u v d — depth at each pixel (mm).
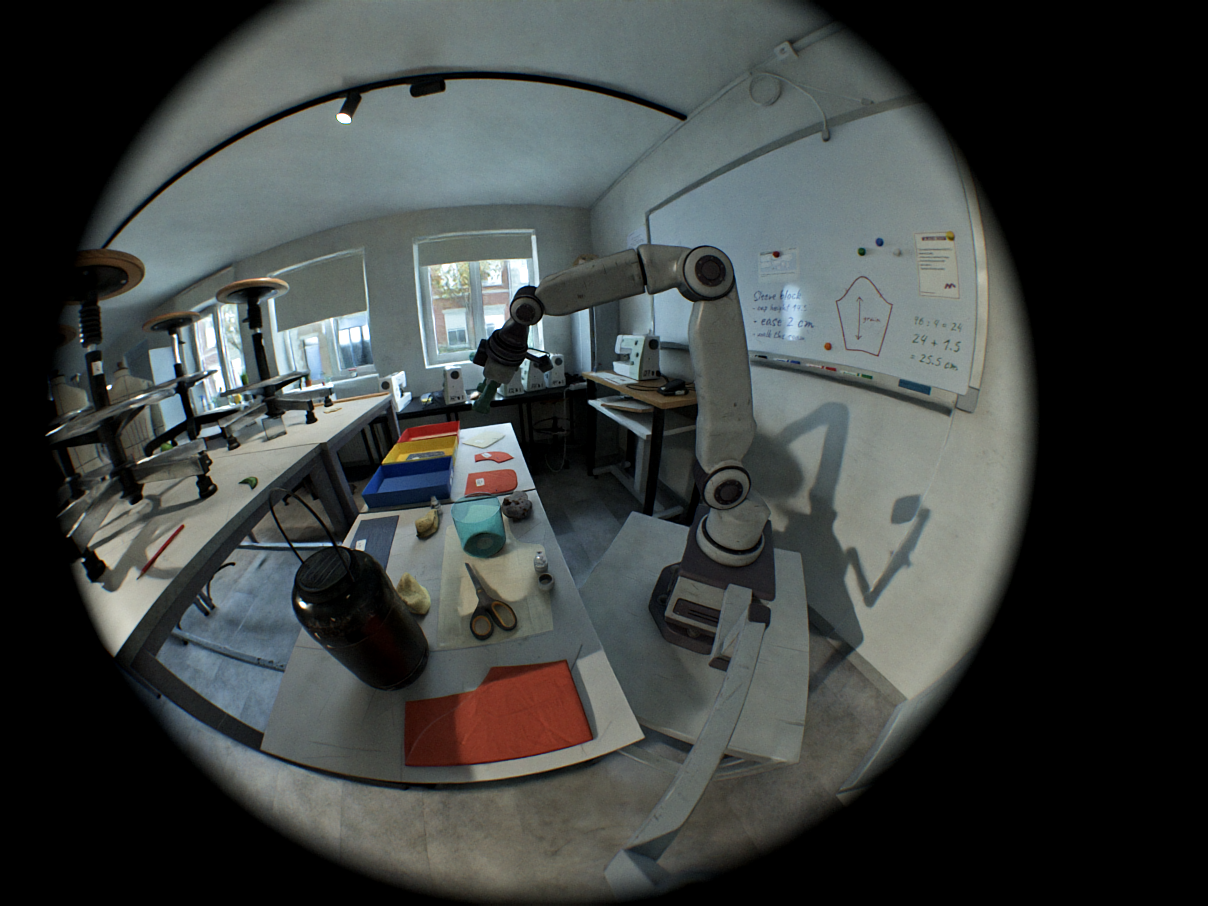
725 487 314
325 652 284
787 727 146
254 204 914
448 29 338
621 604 494
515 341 381
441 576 502
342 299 2040
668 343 1603
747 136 628
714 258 242
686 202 1127
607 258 292
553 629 383
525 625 393
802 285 688
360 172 1151
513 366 414
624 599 505
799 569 443
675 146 1043
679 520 1565
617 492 1964
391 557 548
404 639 265
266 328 1819
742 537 320
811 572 727
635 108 865
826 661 457
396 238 1969
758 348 970
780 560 491
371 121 746
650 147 1214
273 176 784
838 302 564
